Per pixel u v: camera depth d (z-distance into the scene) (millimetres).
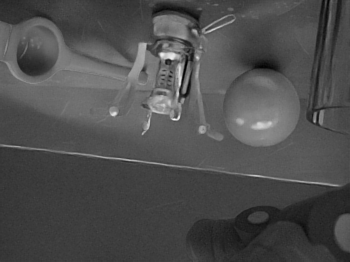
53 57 455
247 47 426
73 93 701
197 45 381
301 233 87
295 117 454
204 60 482
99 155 660
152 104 366
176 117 324
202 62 489
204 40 383
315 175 537
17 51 449
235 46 428
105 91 678
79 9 402
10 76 702
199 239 135
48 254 689
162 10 375
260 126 442
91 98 686
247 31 390
